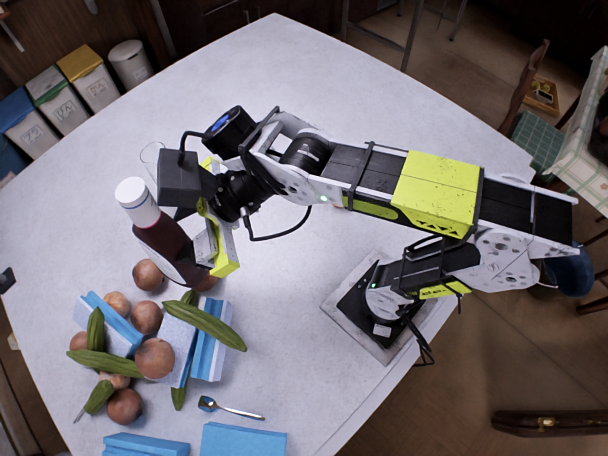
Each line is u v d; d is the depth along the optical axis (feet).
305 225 2.417
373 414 3.716
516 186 0.808
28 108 4.290
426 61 7.254
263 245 2.339
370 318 2.002
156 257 1.372
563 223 0.717
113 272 2.224
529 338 4.097
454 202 0.812
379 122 2.941
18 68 4.557
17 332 1.953
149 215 1.170
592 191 2.757
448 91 6.686
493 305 4.370
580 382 3.710
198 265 1.209
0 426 3.332
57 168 2.742
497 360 3.977
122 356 1.777
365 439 3.562
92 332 1.644
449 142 2.835
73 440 1.623
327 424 1.760
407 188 0.866
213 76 3.323
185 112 3.041
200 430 1.726
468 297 4.445
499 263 0.850
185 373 1.763
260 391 1.857
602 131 2.795
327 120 2.947
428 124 2.943
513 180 0.817
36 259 2.262
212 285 2.077
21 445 3.236
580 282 3.938
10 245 2.322
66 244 2.334
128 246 2.331
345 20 6.836
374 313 1.820
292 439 1.715
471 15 8.828
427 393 3.819
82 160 2.778
